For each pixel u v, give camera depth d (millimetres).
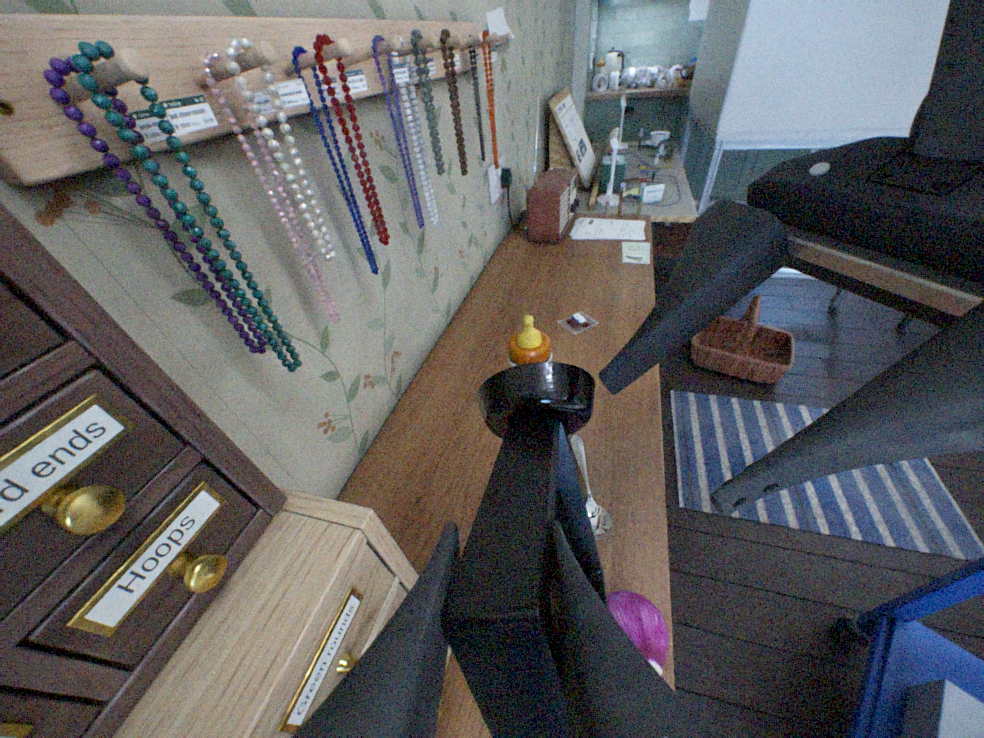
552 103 1361
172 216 280
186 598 155
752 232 143
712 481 1344
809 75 1443
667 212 1291
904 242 113
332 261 450
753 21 1383
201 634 157
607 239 1066
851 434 96
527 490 101
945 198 102
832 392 1619
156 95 205
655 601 389
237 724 134
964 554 1104
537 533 84
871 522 1195
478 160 863
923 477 1294
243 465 172
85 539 121
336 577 172
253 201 342
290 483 429
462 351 728
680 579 1119
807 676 932
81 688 123
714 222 155
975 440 90
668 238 2902
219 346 328
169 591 147
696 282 147
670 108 2674
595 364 671
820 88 1460
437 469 530
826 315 2027
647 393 609
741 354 1633
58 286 106
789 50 1411
